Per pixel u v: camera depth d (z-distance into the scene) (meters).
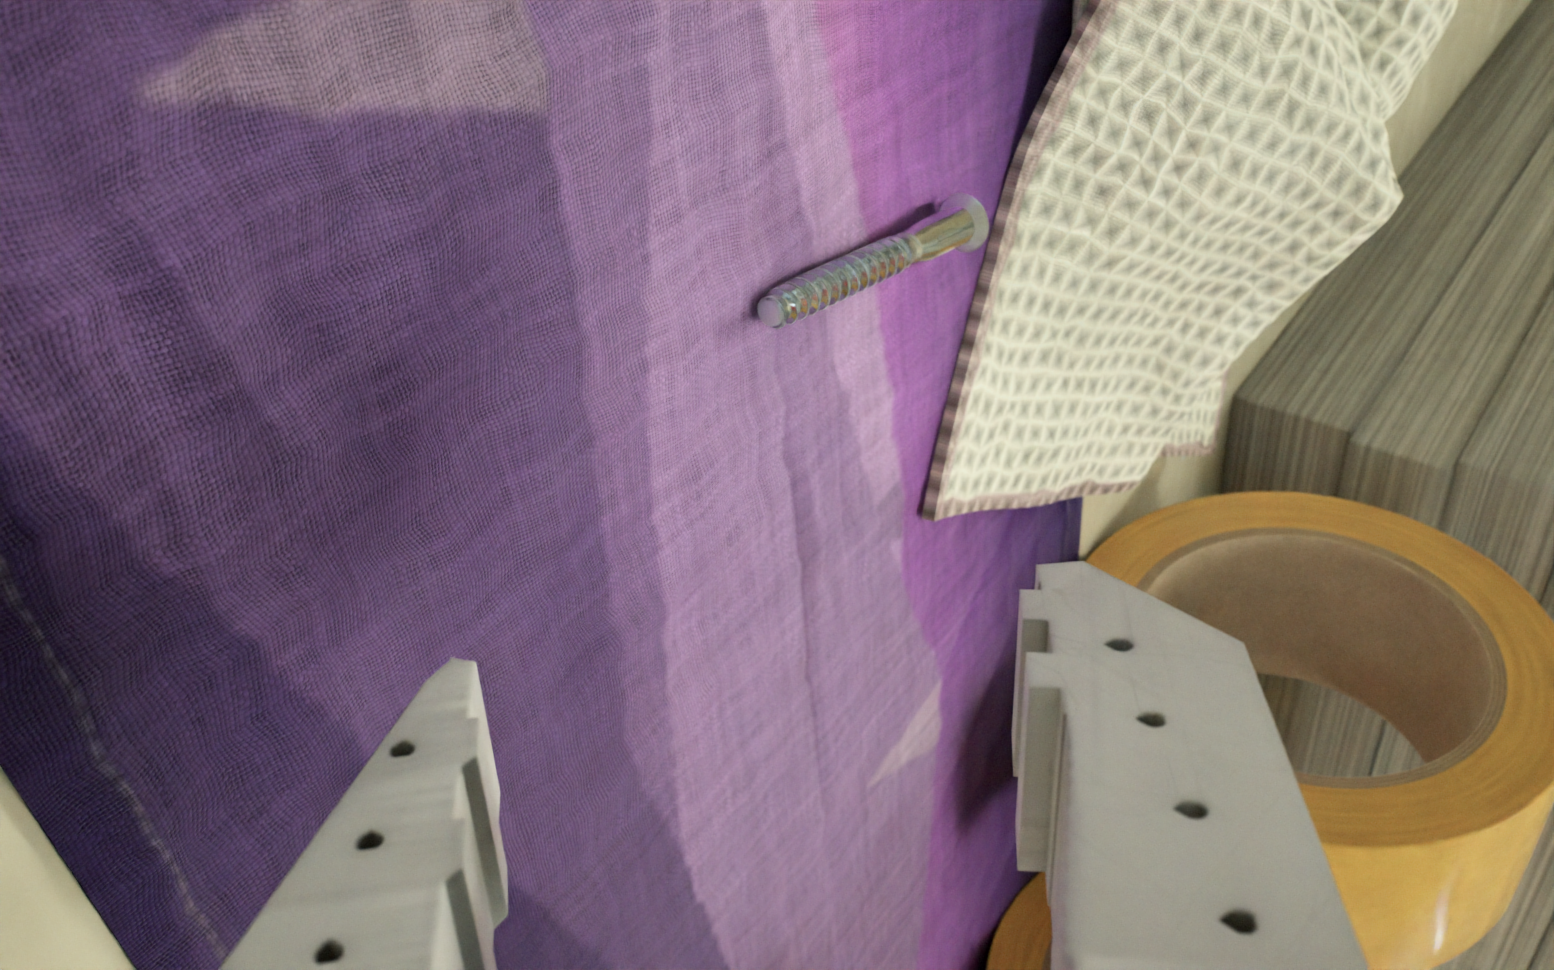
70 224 0.108
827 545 0.228
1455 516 0.382
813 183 0.191
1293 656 0.364
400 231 0.135
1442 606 0.321
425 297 0.140
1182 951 0.075
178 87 0.112
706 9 0.161
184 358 0.120
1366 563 0.335
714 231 0.176
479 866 0.101
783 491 0.210
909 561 0.258
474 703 0.107
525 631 0.171
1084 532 0.338
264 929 0.083
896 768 0.286
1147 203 0.250
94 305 0.112
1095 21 0.226
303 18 0.119
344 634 0.147
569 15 0.144
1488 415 0.385
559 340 0.159
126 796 0.131
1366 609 0.343
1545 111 0.516
